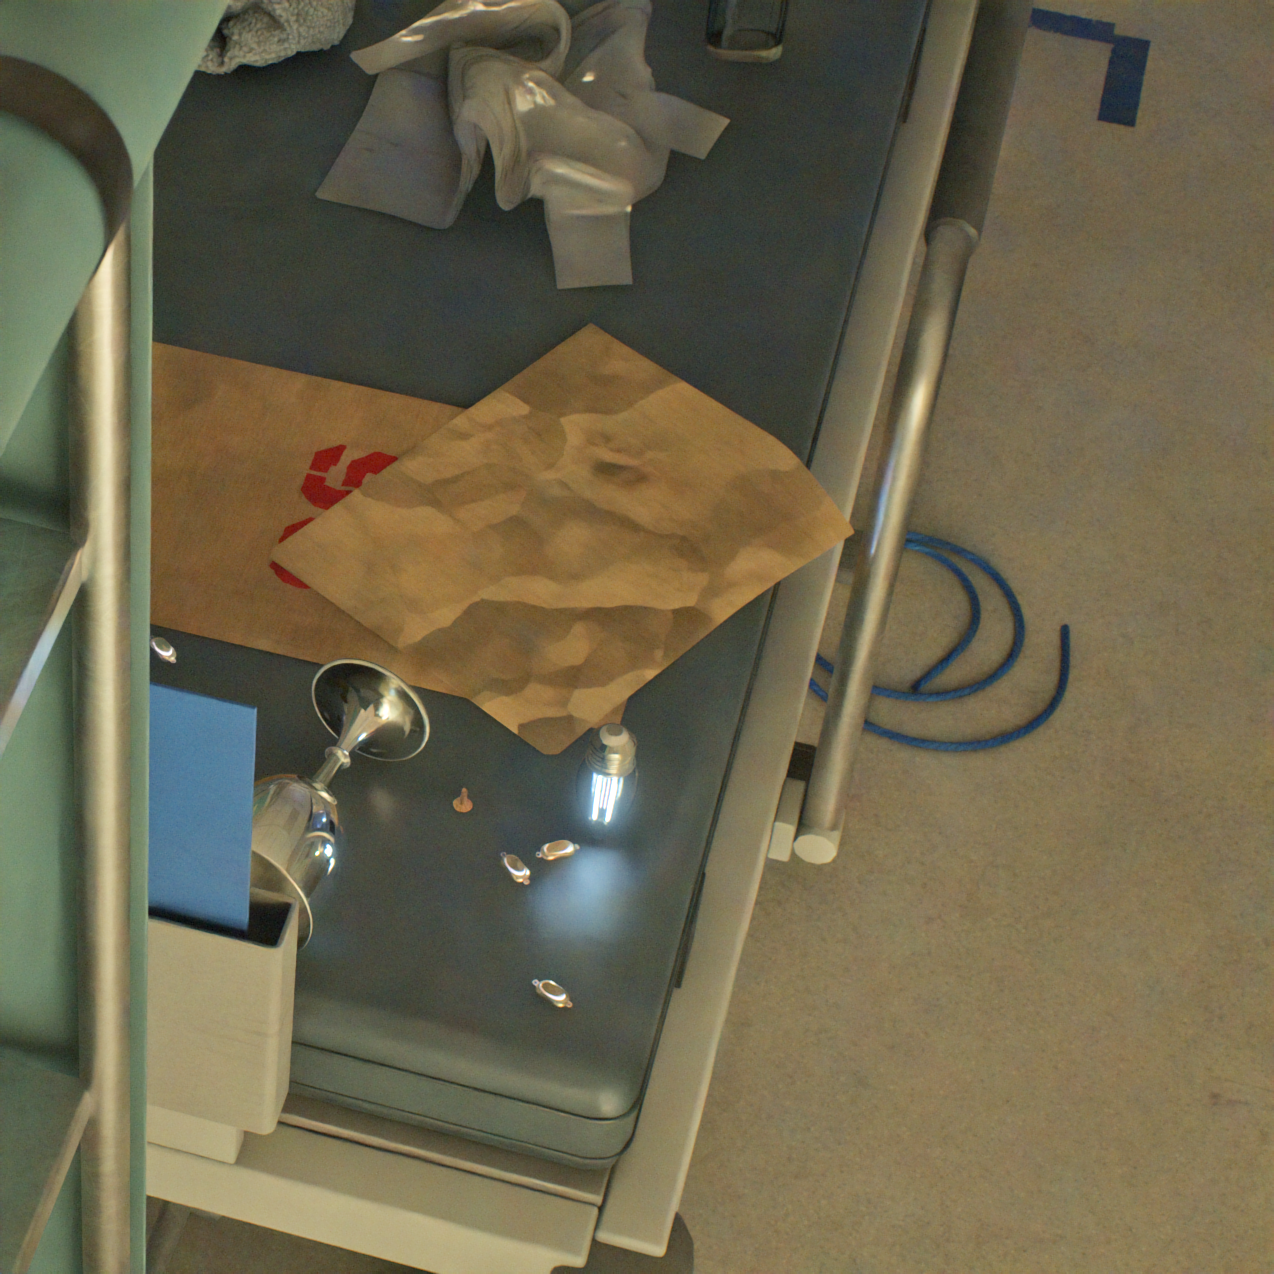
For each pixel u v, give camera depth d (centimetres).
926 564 315.1
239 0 241.4
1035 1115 272.4
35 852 154.2
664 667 204.6
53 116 97.6
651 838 195.7
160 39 102.5
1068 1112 272.6
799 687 216.0
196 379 222.5
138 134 100.9
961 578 313.0
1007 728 301.1
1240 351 335.5
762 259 230.9
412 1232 189.7
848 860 290.7
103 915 151.6
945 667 305.5
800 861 290.6
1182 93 364.1
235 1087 182.7
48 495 137.9
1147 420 328.6
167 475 216.3
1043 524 318.7
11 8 100.8
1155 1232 264.7
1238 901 287.5
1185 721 301.6
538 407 220.5
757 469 216.4
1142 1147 270.2
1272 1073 275.1
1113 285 342.3
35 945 159.1
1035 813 294.2
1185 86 364.9
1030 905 287.2
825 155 238.7
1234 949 283.9
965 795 295.7
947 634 309.0
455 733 201.3
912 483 190.3
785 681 216.4
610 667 204.5
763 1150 270.1
